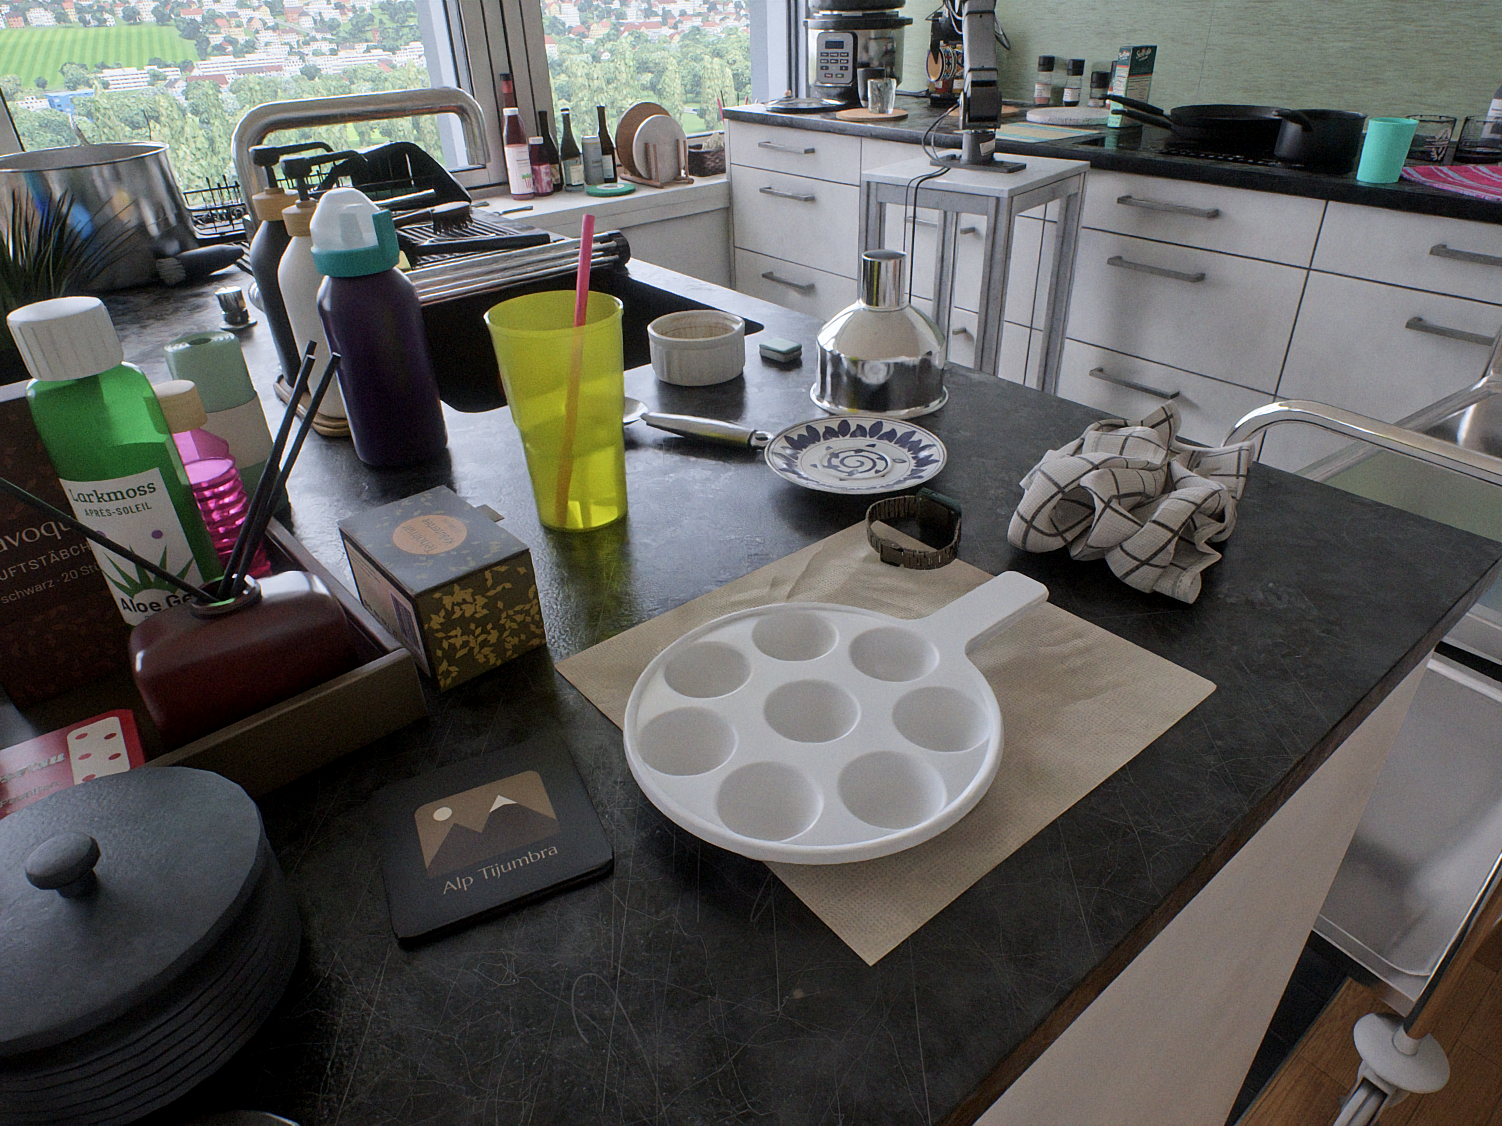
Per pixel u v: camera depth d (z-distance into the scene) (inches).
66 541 19.39
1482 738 56.96
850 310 32.71
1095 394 87.75
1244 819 16.96
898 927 15.16
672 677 19.76
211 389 25.37
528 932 15.30
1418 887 47.96
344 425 32.37
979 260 92.49
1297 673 20.31
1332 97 85.72
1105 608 22.58
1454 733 57.41
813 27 110.58
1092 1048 18.92
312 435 32.70
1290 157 73.03
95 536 16.03
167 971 12.00
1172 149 78.90
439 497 22.76
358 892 16.06
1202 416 80.35
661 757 18.09
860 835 15.55
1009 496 27.50
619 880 16.14
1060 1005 14.04
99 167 47.23
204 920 12.57
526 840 16.68
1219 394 78.50
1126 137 85.06
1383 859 49.54
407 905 15.56
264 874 13.86
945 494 27.72
